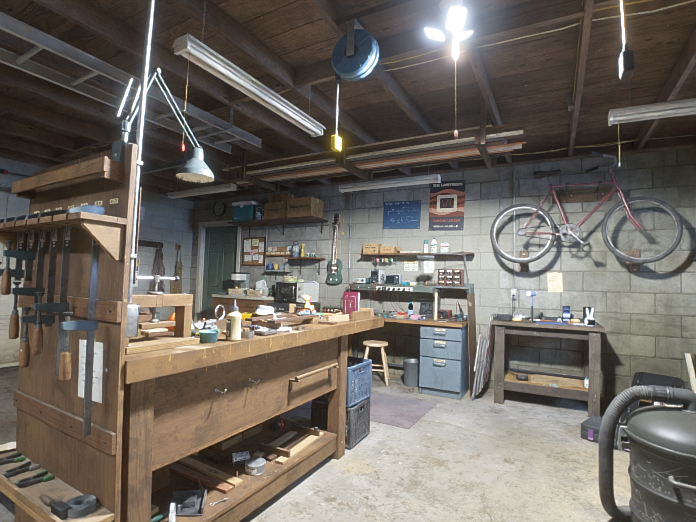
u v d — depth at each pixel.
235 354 1.537
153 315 1.395
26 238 1.479
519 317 3.851
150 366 1.206
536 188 4.032
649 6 1.913
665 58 2.352
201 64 1.884
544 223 3.974
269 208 5.385
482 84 2.554
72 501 1.105
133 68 2.696
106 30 2.101
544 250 3.643
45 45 1.919
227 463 1.958
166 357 1.258
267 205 5.408
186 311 1.494
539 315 3.946
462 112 3.296
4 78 2.611
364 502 1.920
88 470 1.180
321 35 2.300
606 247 3.686
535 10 1.924
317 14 2.111
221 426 1.576
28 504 1.091
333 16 1.970
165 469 1.711
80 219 1.060
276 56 2.505
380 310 4.826
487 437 2.790
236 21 2.181
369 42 1.904
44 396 1.349
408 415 3.229
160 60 2.412
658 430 1.471
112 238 1.121
